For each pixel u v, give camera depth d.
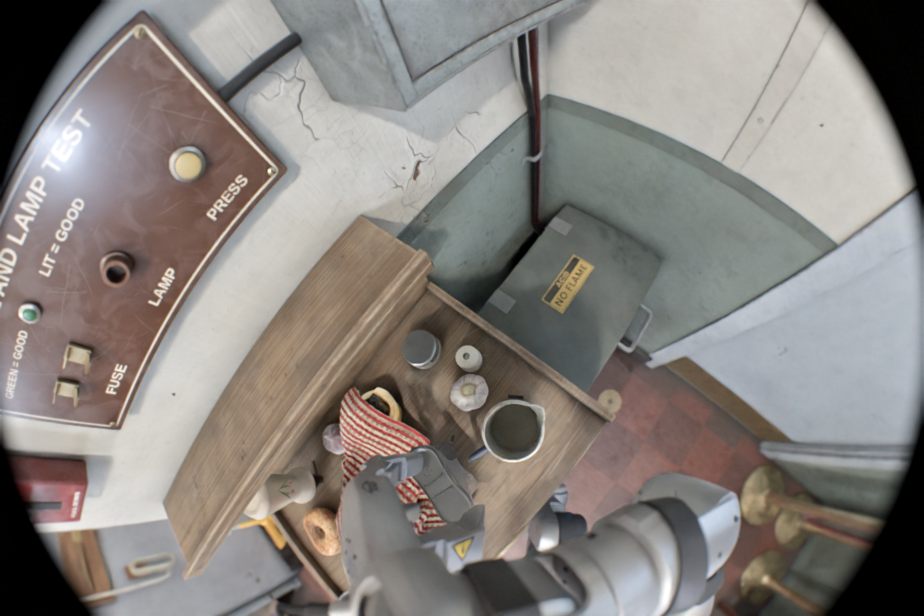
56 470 0.104
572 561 0.101
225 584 0.728
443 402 0.464
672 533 0.097
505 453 0.359
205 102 0.124
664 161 0.413
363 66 0.146
